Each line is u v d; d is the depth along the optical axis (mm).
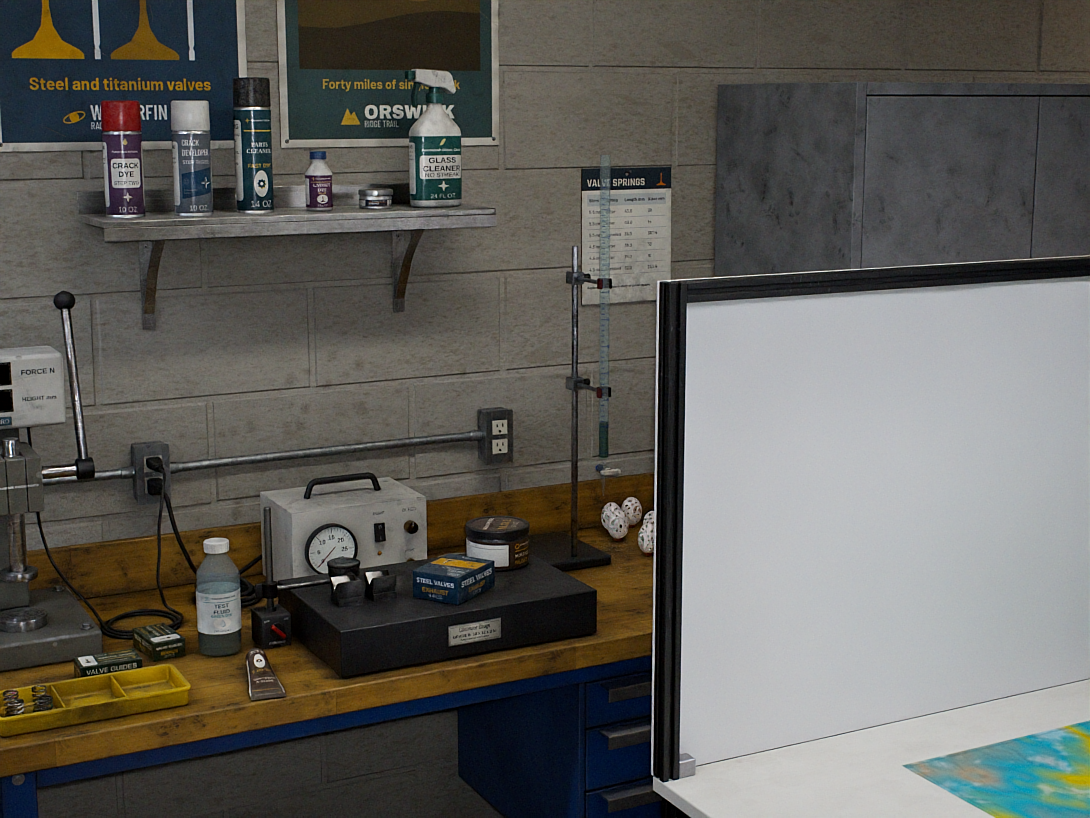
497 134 3140
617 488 3368
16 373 2571
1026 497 2683
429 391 3167
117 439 2888
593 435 3365
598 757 2744
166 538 2922
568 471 3350
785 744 2530
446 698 2580
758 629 2467
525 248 3215
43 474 2597
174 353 2912
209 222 2697
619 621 2746
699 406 2347
